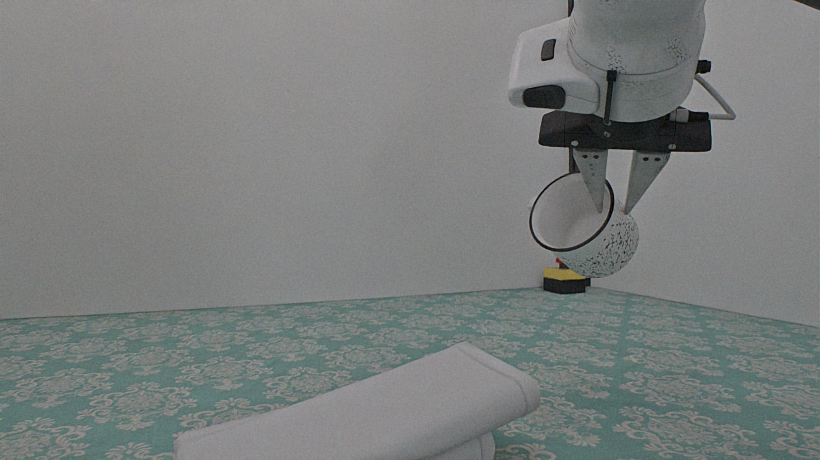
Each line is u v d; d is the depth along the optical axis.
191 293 1.050
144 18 1.003
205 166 1.053
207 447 0.363
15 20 0.923
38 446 0.426
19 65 0.929
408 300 1.159
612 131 0.418
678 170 1.109
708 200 1.044
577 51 0.365
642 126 0.407
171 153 1.030
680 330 0.852
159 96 1.018
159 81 1.017
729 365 0.654
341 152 1.154
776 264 0.918
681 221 1.104
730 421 0.479
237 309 1.052
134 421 0.486
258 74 1.085
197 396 0.556
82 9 0.963
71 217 0.969
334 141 1.148
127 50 0.995
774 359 0.675
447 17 1.237
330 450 0.336
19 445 0.427
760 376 0.607
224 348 0.753
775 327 0.859
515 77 0.404
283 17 1.100
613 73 0.347
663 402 0.533
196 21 1.038
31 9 0.932
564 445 0.439
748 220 0.966
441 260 1.248
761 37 0.932
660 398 0.544
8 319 0.931
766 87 0.927
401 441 0.339
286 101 1.108
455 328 0.884
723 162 1.012
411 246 1.220
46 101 0.947
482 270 1.289
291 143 1.114
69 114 0.962
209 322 0.928
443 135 1.241
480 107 1.274
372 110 1.177
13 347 0.739
